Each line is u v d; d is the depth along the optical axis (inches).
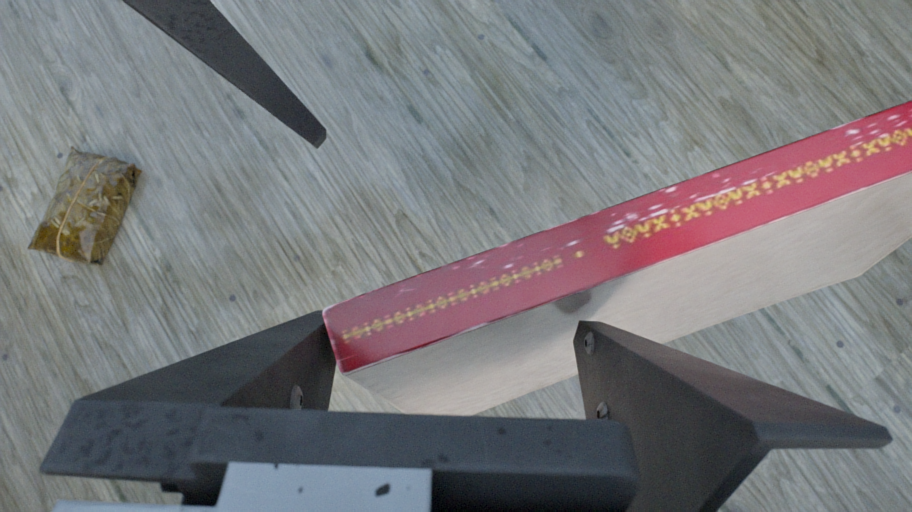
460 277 5.75
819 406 3.44
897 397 15.76
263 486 2.50
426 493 2.52
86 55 19.25
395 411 16.25
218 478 2.68
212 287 17.27
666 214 5.78
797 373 16.02
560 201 17.42
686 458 3.82
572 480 2.66
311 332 5.18
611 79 18.25
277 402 4.09
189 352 16.86
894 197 6.65
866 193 6.06
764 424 3.05
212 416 2.72
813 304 16.42
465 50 18.69
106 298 17.33
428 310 5.71
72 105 18.85
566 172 17.62
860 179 5.76
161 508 2.60
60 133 18.64
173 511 2.59
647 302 7.33
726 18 18.57
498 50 18.64
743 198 5.77
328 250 17.38
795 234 6.67
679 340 16.36
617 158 17.65
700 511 3.61
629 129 17.84
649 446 4.47
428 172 17.80
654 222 5.77
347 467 2.58
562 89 18.24
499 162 17.78
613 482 2.67
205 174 18.10
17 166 18.44
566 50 18.54
